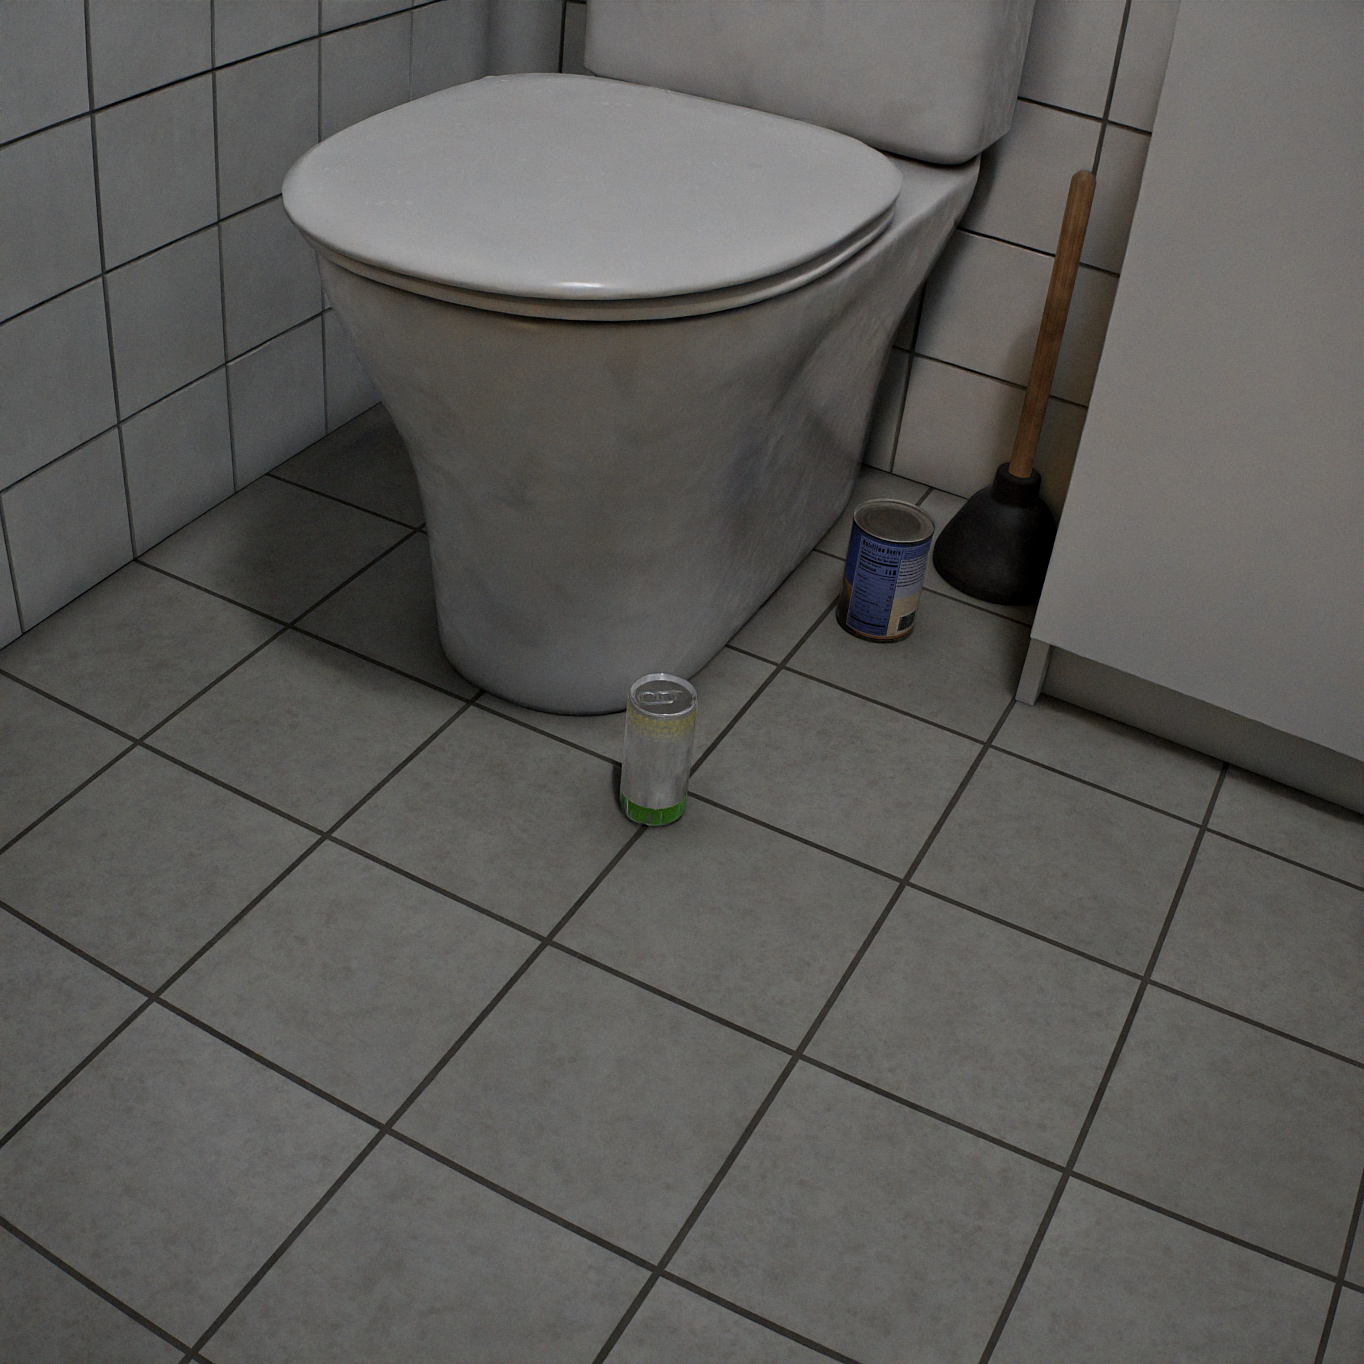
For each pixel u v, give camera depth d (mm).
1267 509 1166
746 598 1412
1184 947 1164
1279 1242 949
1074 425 1573
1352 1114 1039
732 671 1393
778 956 1123
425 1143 963
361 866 1155
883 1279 913
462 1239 909
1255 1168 997
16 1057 975
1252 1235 953
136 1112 954
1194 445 1168
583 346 995
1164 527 1217
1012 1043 1074
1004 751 1337
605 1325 872
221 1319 844
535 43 1623
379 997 1056
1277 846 1268
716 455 1157
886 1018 1084
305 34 1373
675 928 1136
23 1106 944
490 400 1047
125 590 1408
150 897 1106
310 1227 903
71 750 1224
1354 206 1011
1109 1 1322
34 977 1032
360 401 1700
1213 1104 1041
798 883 1185
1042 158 1438
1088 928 1172
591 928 1128
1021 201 1472
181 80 1257
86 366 1290
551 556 1197
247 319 1469
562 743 1292
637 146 1138
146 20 1184
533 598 1235
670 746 1168
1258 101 1005
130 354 1336
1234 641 1239
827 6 1278
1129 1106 1035
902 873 1204
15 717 1250
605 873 1175
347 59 1445
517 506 1158
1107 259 1462
